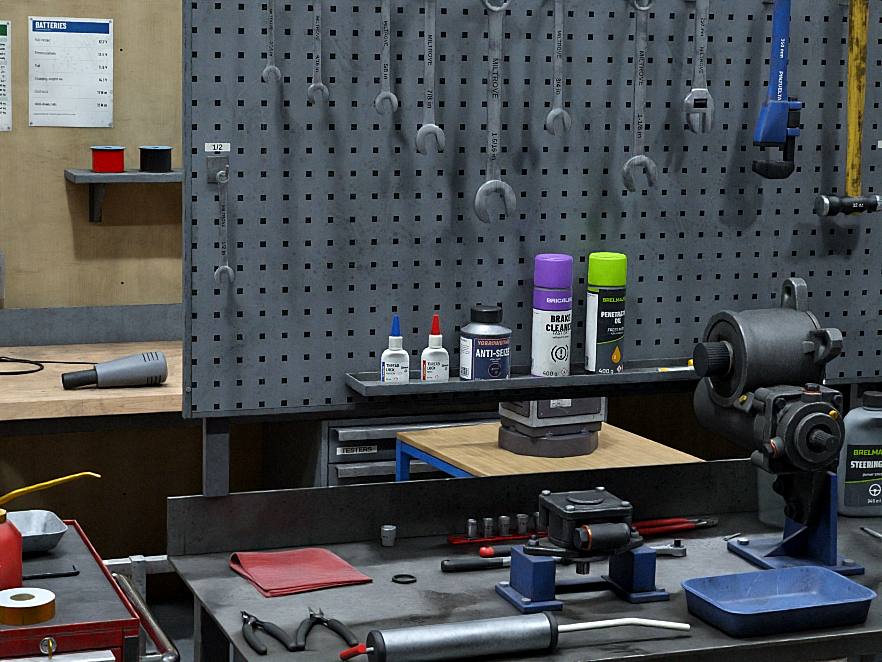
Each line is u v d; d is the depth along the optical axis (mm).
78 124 5046
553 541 3025
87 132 5060
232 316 3154
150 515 5298
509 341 3237
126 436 5236
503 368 3231
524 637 2764
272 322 3179
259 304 3166
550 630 2779
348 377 3221
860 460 3553
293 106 3129
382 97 3128
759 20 3394
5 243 5036
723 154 3414
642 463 4405
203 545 3243
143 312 5161
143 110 5101
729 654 2912
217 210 3115
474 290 3294
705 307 3454
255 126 3113
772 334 3184
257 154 3122
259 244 3149
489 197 3274
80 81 5029
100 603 2739
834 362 3568
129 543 5291
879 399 3550
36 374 4706
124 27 5047
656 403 5783
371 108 3175
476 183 3262
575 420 4467
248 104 3103
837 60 3461
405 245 3237
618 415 5746
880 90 3502
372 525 3343
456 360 3305
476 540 3348
